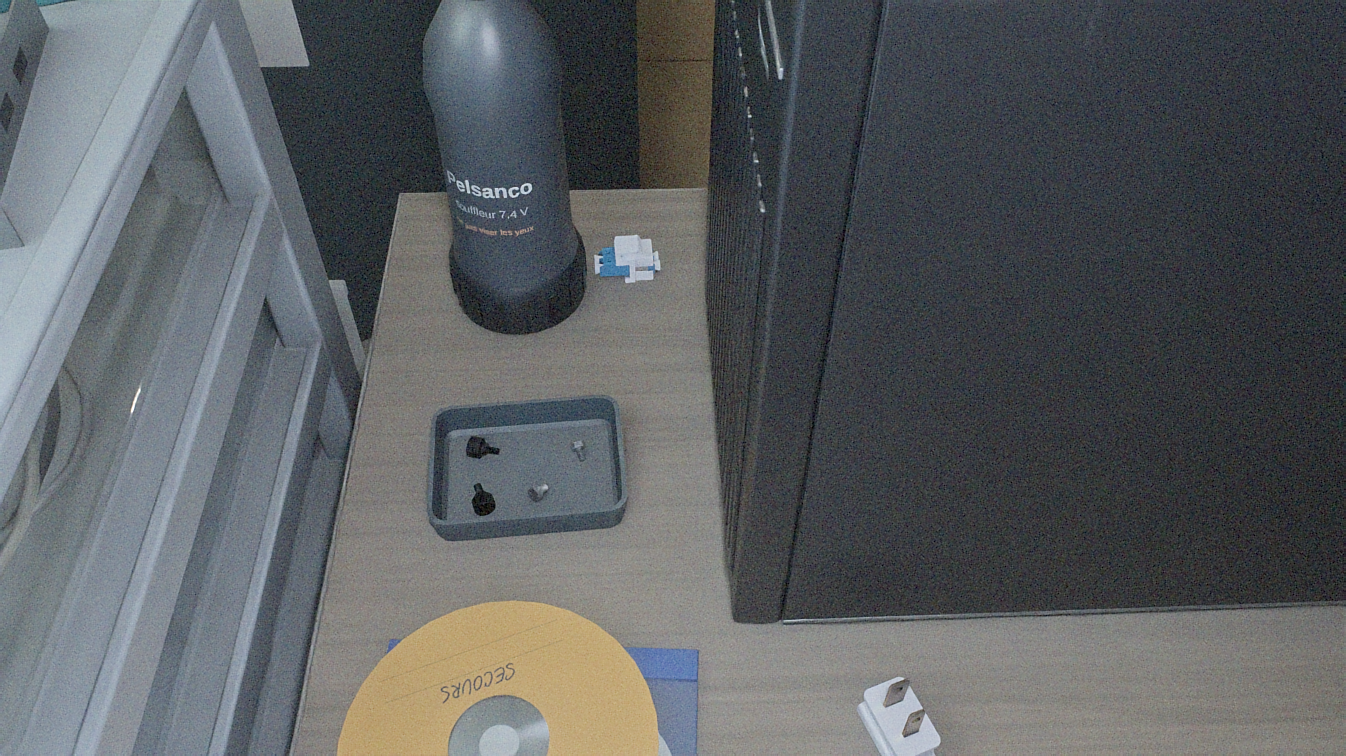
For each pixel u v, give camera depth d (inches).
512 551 18.66
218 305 17.12
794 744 16.50
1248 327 12.51
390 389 20.97
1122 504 15.18
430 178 66.91
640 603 18.03
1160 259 11.63
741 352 14.04
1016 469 14.43
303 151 60.84
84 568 14.04
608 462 19.75
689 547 18.74
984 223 11.14
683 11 99.26
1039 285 11.85
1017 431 13.81
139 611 13.40
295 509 19.42
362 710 16.52
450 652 17.15
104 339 16.63
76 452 14.71
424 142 64.93
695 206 24.52
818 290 11.76
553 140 19.15
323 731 16.57
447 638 17.31
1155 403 13.50
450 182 19.51
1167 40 9.61
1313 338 12.71
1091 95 10.01
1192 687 17.16
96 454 15.22
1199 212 11.15
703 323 22.18
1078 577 16.65
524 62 17.66
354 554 18.59
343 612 17.88
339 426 23.31
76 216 12.27
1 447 10.46
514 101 17.91
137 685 13.28
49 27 15.04
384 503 19.27
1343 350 12.89
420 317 22.22
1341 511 15.56
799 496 14.72
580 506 19.12
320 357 21.14
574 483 19.44
